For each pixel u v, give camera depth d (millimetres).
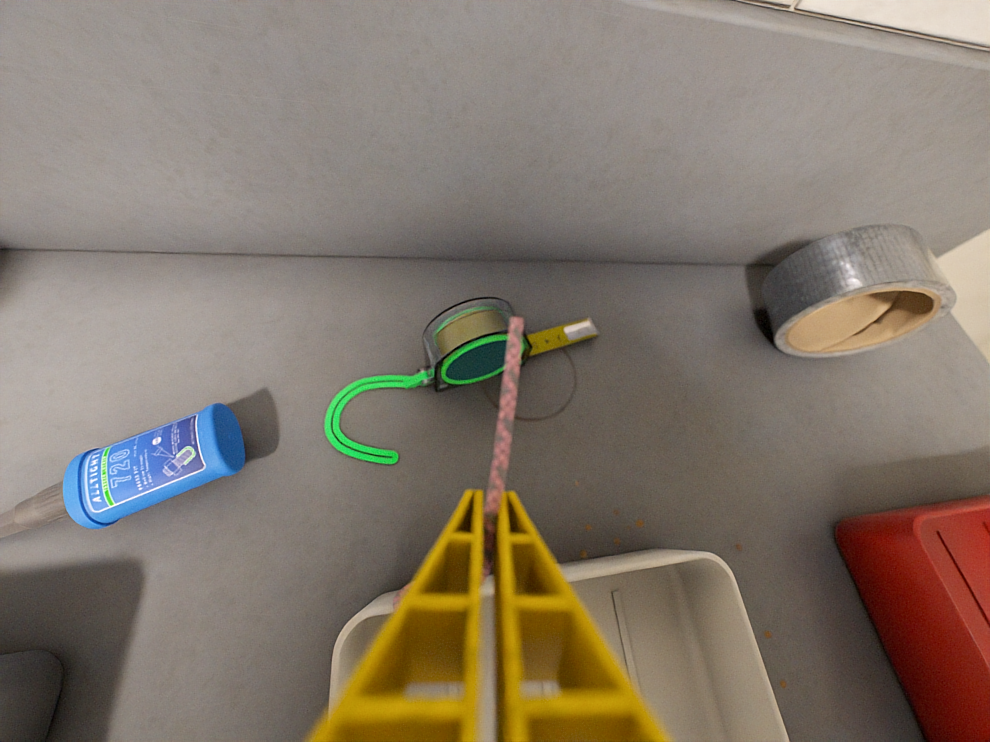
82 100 156
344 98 167
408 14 143
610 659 50
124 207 203
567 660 60
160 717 146
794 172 239
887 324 262
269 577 172
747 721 155
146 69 149
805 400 273
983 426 293
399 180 209
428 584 62
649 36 160
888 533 198
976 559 235
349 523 187
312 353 224
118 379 198
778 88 188
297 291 241
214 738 146
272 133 177
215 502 181
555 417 233
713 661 174
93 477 159
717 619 170
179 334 215
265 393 208
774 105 196
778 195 256
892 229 226
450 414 222
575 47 160
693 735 170
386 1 139
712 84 182
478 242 261
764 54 172
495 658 64
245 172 193
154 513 175
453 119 182
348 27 145
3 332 199
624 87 178
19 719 128
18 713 128
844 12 174
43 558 161
